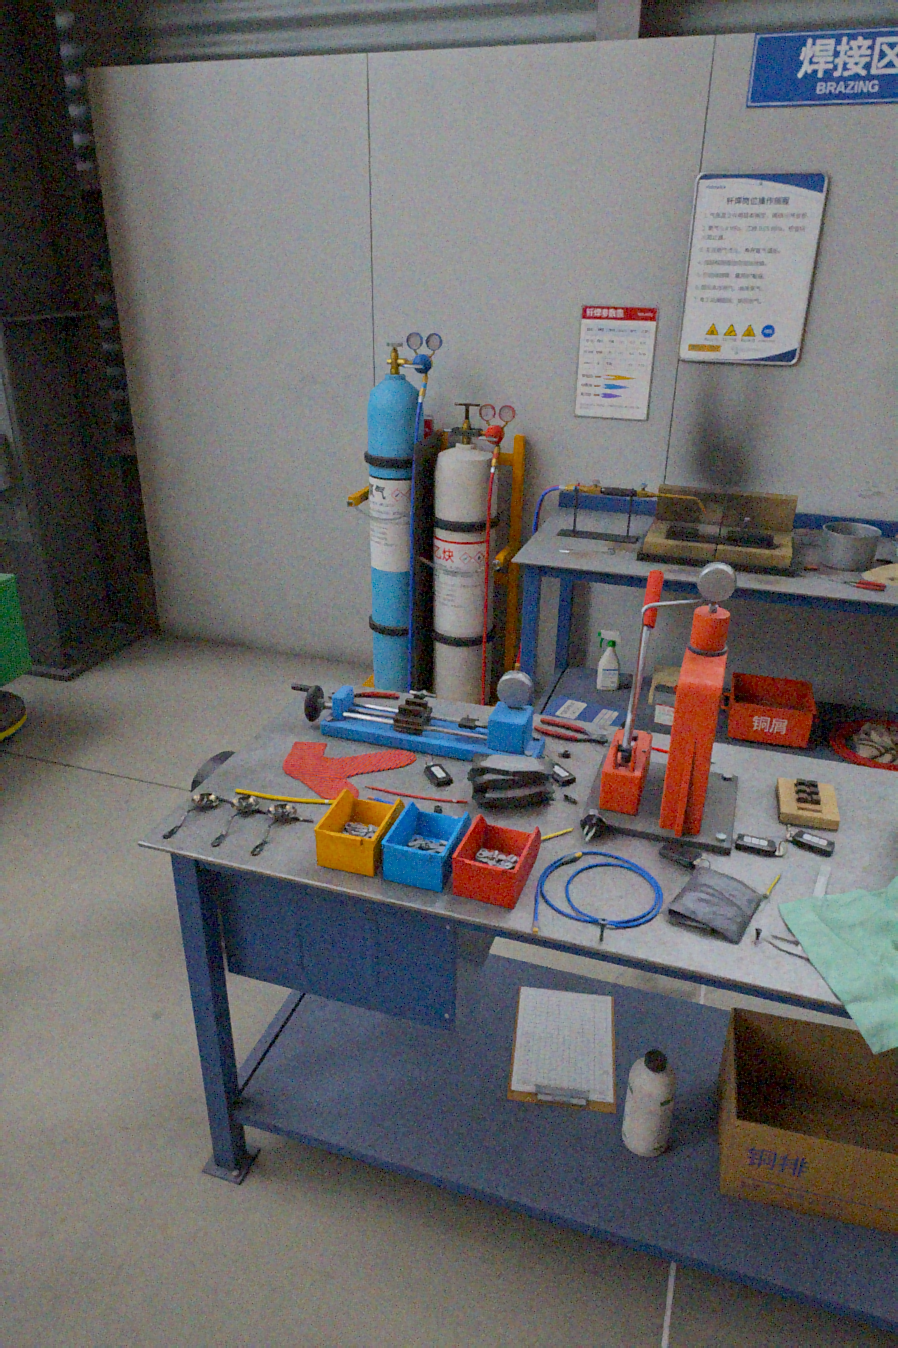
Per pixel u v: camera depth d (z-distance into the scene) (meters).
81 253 3.889
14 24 3.570
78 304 3.992
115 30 3.665
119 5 3.642
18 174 3.694
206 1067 1.806
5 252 3.690
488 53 3.106
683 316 3.235
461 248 3.389
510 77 3.114
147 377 4.026
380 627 3.793
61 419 4.123
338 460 3.895
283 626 4.335
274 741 1.882
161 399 4.048
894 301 3.023
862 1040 1.813
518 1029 2.053
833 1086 1.879
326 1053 1.991
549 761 1.664
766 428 3.306
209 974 1.688
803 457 3.306
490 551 3.590
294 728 1.934
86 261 3.897
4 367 3.567
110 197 3.743
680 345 3.277
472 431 3.425
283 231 3.573
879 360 3.106
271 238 3.600
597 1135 1.814
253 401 3.910
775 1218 1.663
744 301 3.155
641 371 3.359
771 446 3.325
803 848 1.565
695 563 2.952
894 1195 1.598
